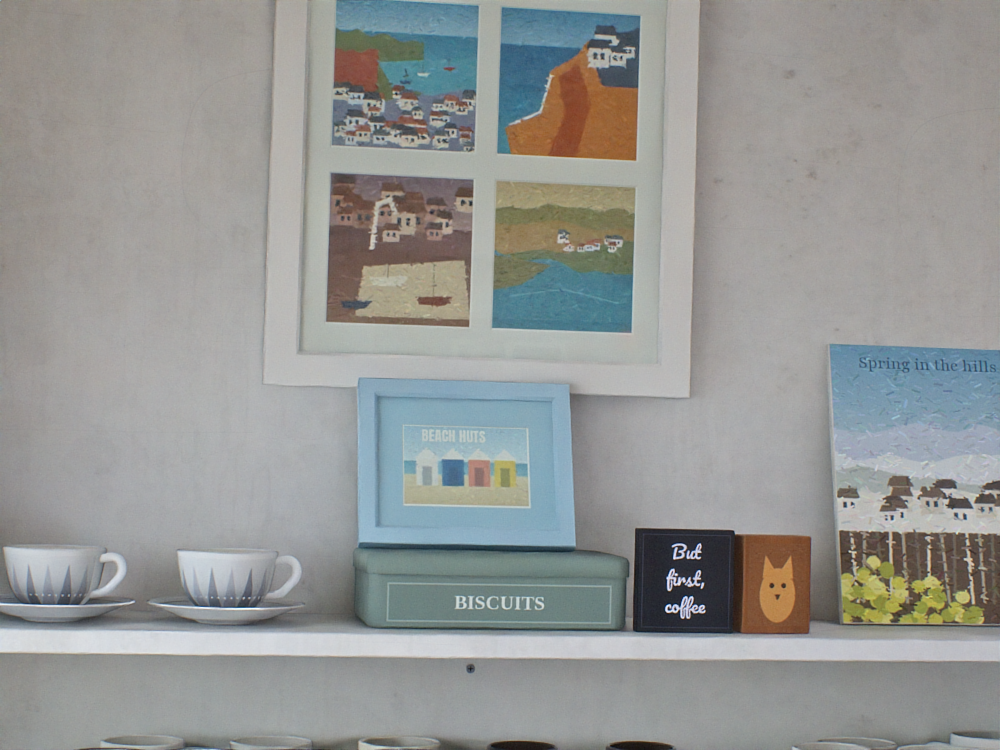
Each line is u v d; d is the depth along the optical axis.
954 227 2.023
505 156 1.929
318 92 1.901
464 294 1.921
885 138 2.014
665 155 1.947
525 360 1.922
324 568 1.906
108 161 1.888
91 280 1.881
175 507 1.886
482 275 1.924
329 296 1.900
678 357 1.945
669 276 1.945
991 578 1.952
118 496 1.878
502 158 1.929
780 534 1.981
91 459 1.875
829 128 2.005
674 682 1.948
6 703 1.845
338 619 1.837
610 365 1.934
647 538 1.787
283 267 1.885
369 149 1.908
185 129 1.901
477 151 1.925
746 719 1.958
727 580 1.794
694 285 1.976
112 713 1.860
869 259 2.007
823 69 2.006
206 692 1.875
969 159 2.028
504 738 1.919
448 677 1.913
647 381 1.940
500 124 1.929
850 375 1.982
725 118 1.988
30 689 1.849
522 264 1.930
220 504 1.893
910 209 2.016
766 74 1.997
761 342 1.985
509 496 1.867
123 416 1.881
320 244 1.899
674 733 1.946
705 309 1.977
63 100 1.883
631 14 1.951
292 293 1.886
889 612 1.926
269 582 1.763
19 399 1.866
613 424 1.957
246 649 1.684
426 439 1.873
